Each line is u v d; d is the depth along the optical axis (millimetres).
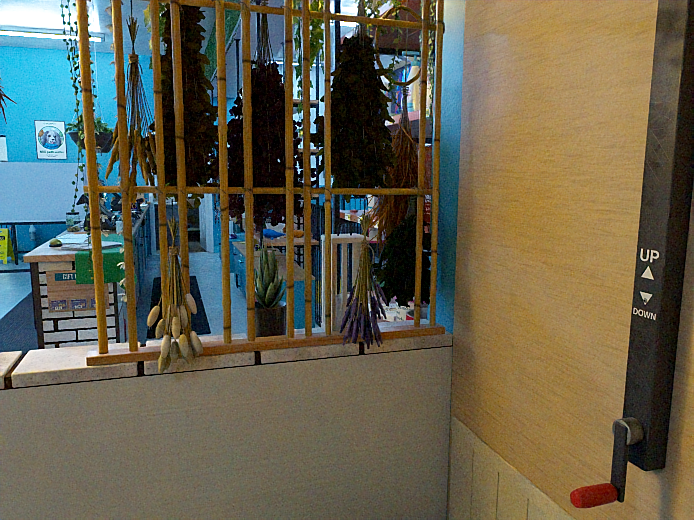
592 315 878
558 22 926
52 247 3836
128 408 1115
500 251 1115
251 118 1123
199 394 1154
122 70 1039
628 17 787
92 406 1093
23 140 9011
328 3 1136
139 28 7618
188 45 1096
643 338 739
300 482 1253
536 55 984
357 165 1243
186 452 1164
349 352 1239
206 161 1148
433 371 1316
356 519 1311
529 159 1014
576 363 917
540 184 987
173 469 1161
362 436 1284
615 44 811
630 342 760
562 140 928
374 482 1311
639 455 753
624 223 809
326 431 1254
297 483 1251
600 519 878
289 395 1215
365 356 1257
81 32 1003
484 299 1179
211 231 10105
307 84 1140
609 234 837
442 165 1335
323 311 1340
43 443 1076
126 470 1132
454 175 1282
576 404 921
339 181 1285
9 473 1065
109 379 1095
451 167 1294
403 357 1286
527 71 1010
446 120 1308
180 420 1150
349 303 1217
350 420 1268
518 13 1028
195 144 1138
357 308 1196
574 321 917
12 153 8991
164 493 1162
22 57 8841
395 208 1401
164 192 1090
